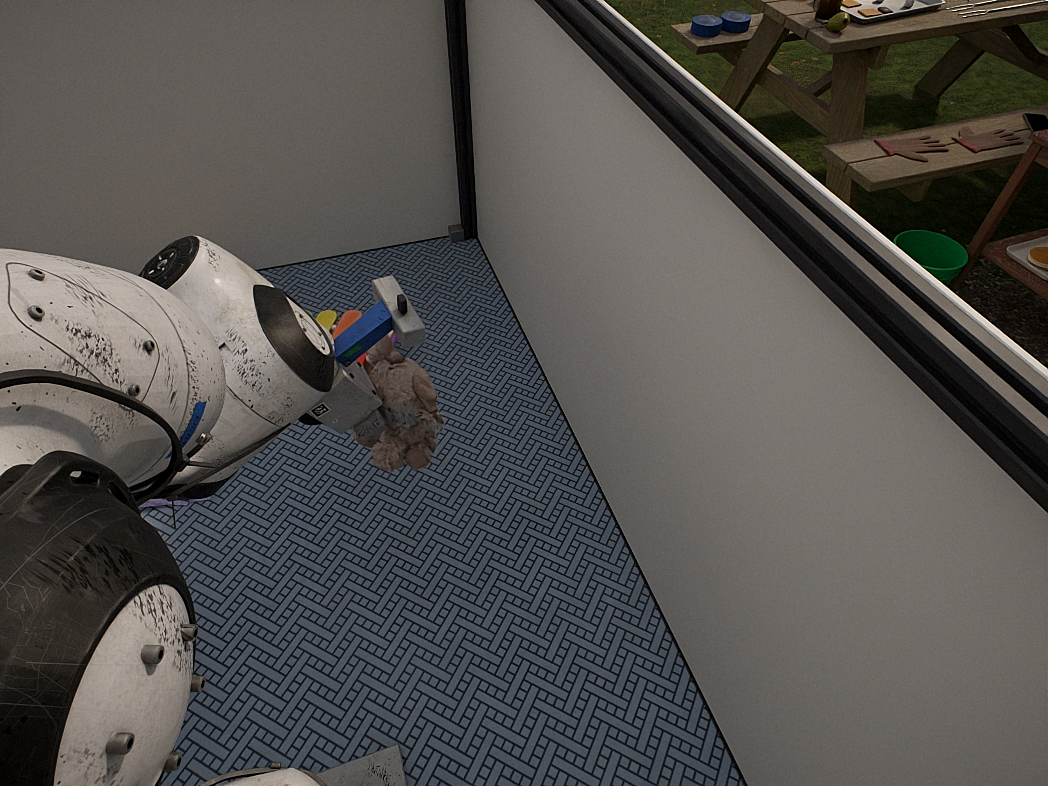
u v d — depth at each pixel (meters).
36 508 0.186
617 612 0.899
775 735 0.669
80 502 0.196
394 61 1.195
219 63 1.112
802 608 0.567
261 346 0.521
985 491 0.366
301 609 0.899
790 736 0.640
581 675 0.843
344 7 1.112
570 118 0.807
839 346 0.448
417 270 1.402
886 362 0.412
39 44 1.023
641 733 0.799
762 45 3.053
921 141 2.542
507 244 1.242
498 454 1.076
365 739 0.792
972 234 2.913
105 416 0.254
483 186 1.319
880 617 0.474
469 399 1.157
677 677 0.842
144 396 0.275
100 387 0.237
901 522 0.432
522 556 0.954
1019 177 2.216
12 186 1.147
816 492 0.510
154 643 0.187
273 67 1.141
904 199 3.101
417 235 1.462
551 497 1.021
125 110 1.118
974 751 0.421
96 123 1.119
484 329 1.279
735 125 0.492
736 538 0.649
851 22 2.539
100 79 1.077
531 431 1.109
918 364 0.352
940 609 0.418
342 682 0.835
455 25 1.158
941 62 3.737
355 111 1.234
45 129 1.103
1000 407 0.312
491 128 1.162
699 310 0.615
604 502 1.016
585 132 0.773
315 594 0.913
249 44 1.107
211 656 0.857
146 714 0.180
